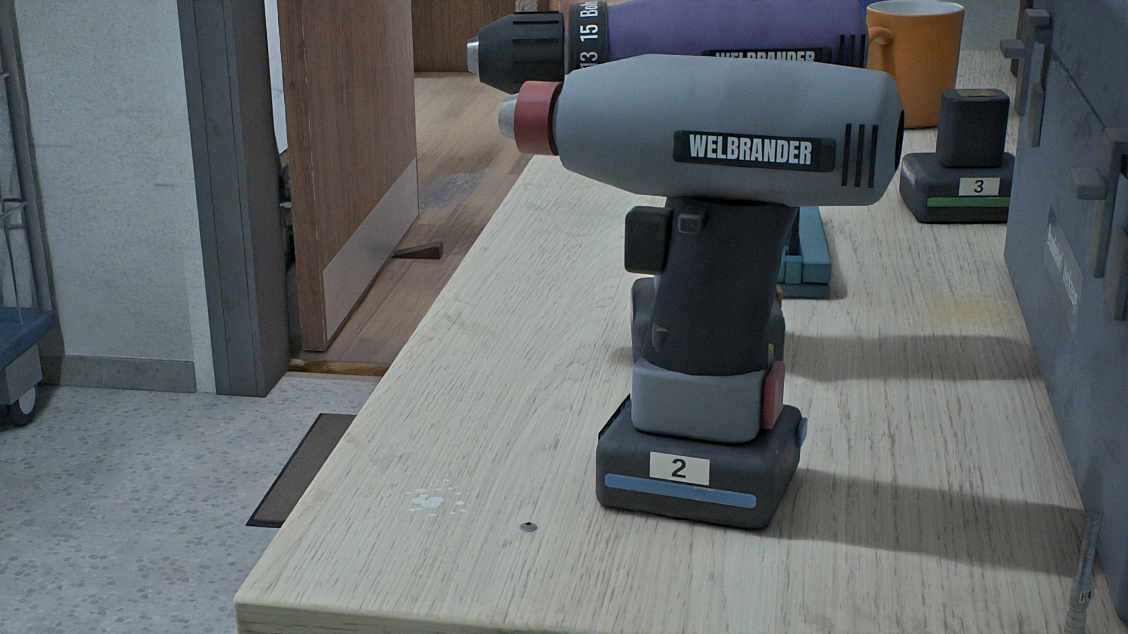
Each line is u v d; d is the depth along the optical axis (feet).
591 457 2.418
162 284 8.954
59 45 8.481
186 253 8.833
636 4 2.529
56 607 6.948
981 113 3.392
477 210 12.436
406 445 2.487
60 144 8.733
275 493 7.847
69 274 9.074
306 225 9.325
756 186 2.004
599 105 2.050
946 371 2.676
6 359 8.509
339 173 9.772
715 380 2.141
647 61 2.050
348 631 2.045
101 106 8.575
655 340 2.181
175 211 8.738
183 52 8.286
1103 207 1.934
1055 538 2.122
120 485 8.072
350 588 2.077
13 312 8.989
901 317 2.925
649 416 2.201
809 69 1.970
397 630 2.025
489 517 2.248
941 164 3.470
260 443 8.484
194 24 8.205
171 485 8.047
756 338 2.139
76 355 9.276
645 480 2.200
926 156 3.556
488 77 2.588
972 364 2.700
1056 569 2.045
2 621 6.854
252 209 8.636
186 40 8.254
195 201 8.682
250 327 8.891
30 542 7.529
